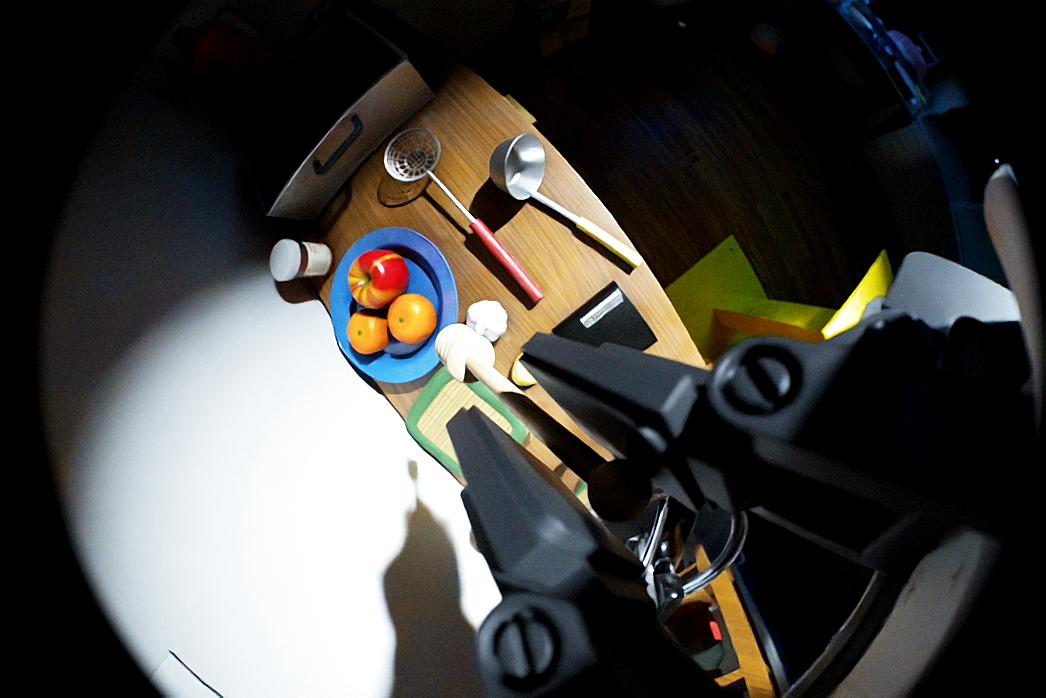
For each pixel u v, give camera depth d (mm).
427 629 214
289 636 97
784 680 197
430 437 405
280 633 93
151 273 106
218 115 205
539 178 313
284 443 226
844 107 646
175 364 129
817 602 789
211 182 208
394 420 411
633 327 326
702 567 248
